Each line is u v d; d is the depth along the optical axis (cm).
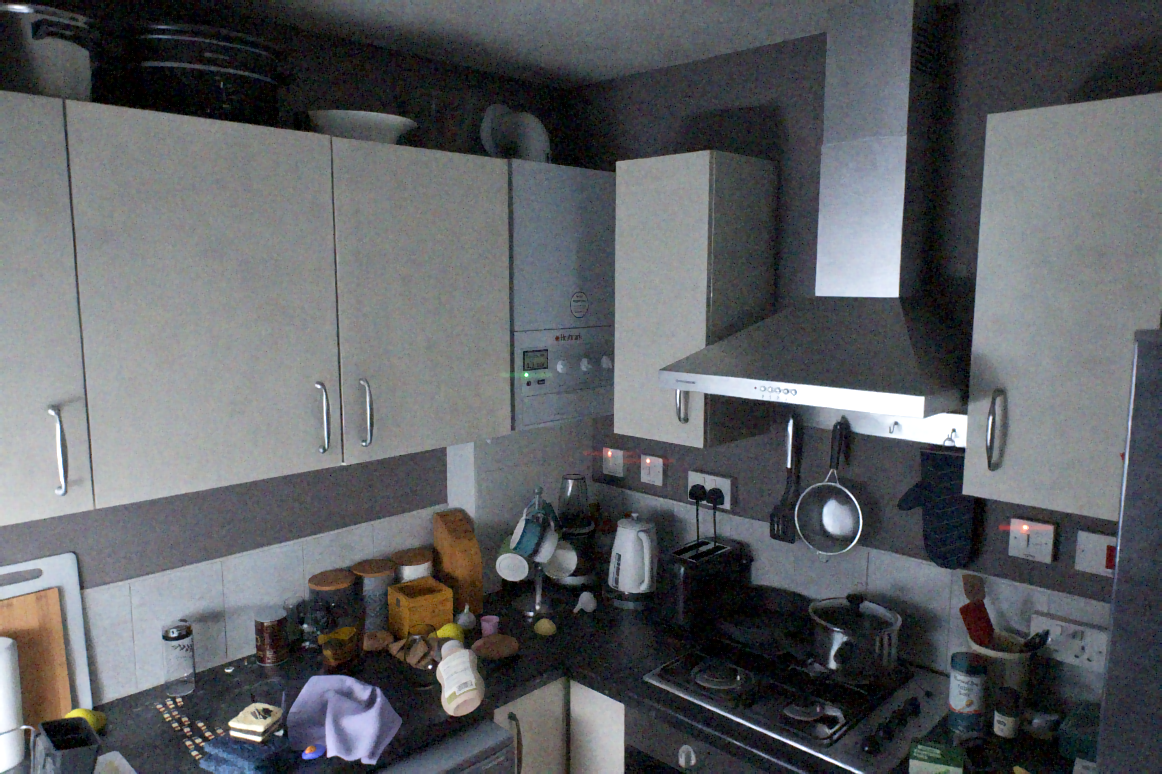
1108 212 139.7
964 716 170.1
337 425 183.2
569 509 267.7
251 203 164.8
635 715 190.4
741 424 214.6
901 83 176.2
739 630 201.2
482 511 241.0
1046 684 181.6
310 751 160.1
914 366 154.5
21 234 137.6
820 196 191.2
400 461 234.4
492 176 208.1
